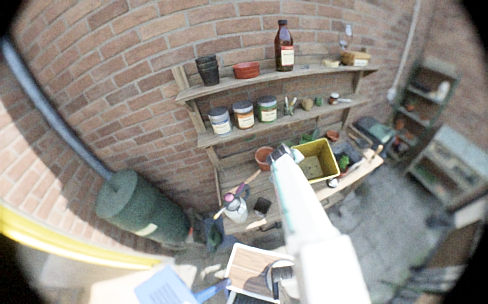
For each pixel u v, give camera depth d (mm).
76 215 416
